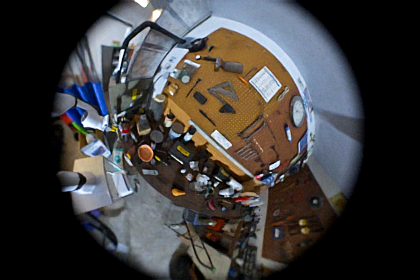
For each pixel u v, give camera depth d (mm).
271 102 449
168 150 677
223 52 362
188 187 550
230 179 815
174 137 759
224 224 518
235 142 744
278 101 407
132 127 483
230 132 715
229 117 655
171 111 829
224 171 824
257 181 840
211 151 900
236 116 629
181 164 676
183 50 421
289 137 428
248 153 750
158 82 719
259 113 541
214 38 251
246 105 557
